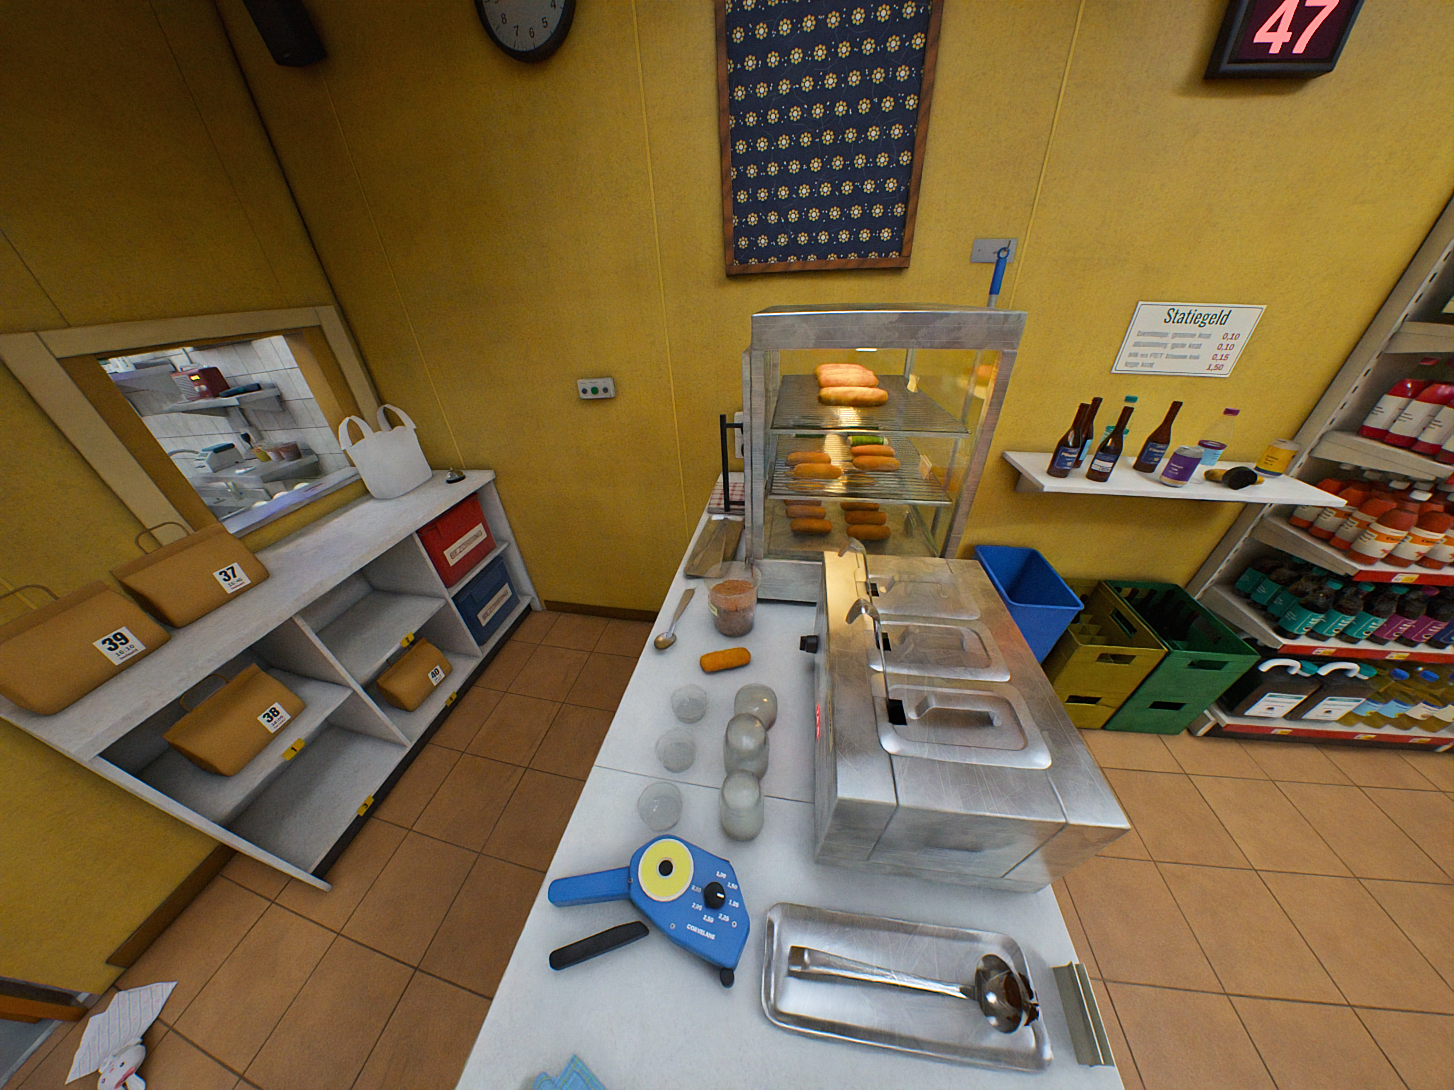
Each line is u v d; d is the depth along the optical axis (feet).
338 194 4.102
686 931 1.304
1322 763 4.011
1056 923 1.319
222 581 3.330
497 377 5.079
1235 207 2.816
